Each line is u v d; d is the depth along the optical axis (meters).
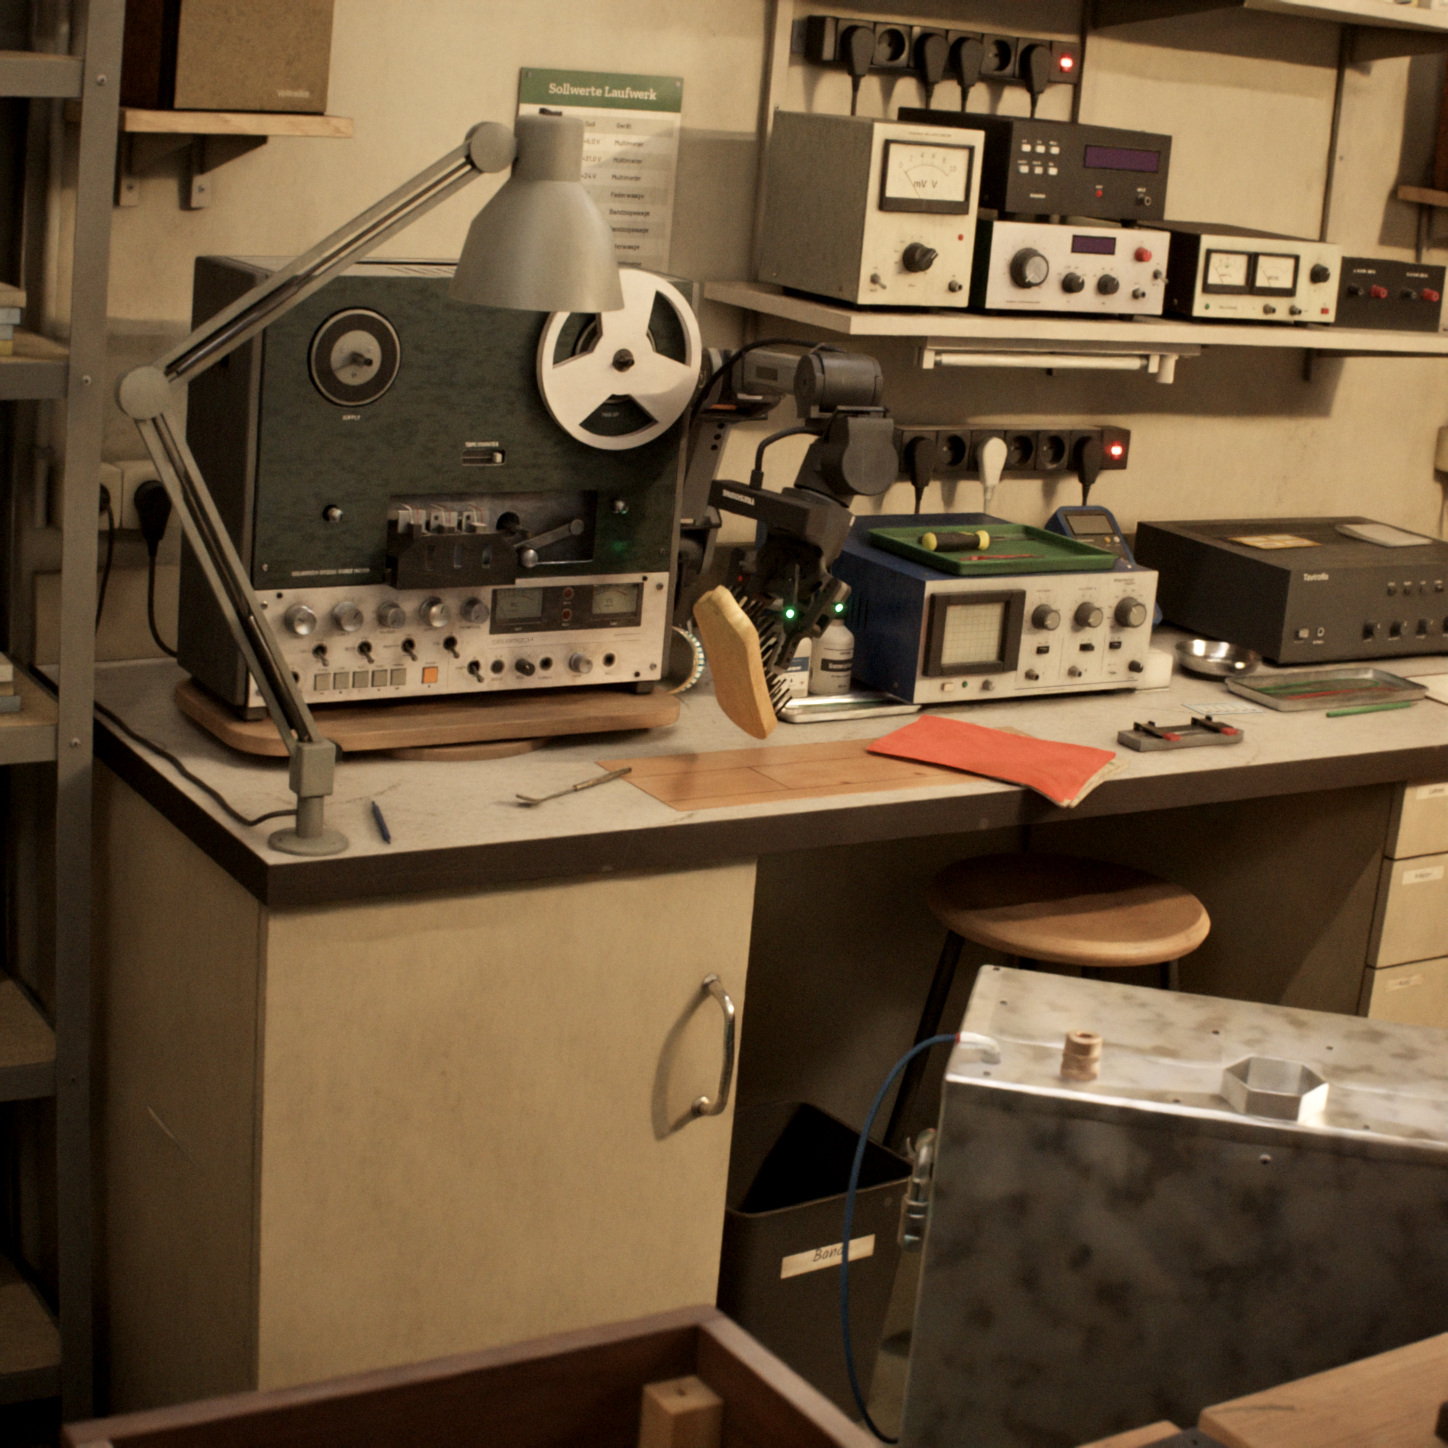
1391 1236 1.720
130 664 2.740
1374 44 3.433
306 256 2.066
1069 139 2.877
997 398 3.316
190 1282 2.439
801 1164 2.984
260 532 2.383
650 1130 2.470
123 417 2.703
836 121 2.798
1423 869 2.977
